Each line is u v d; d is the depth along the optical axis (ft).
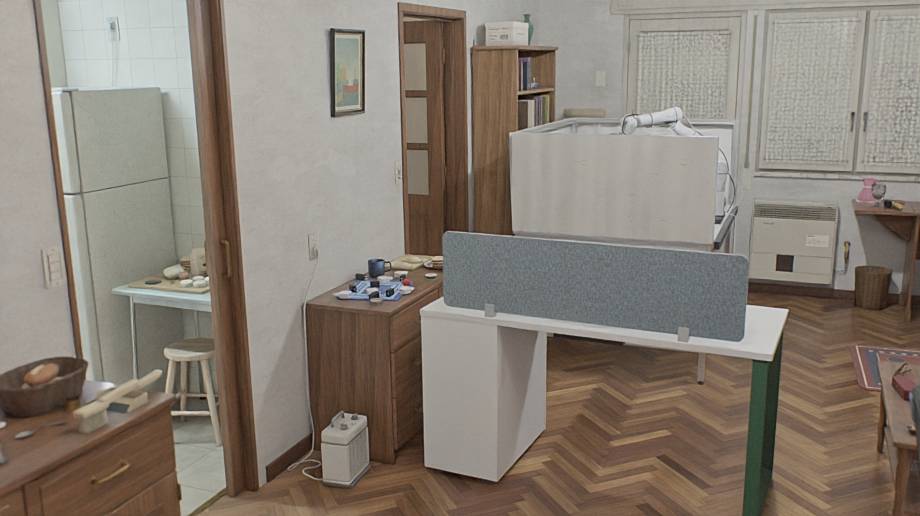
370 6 13.752
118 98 13.176
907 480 10.053
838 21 19.316
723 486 11.690
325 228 12.964
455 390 11.673
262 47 11.155
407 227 15.550
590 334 10.605
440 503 11.343
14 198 7.826
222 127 10.604
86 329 12.973
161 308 14.415
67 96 12.272
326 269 13.080
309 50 12.194
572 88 22.097
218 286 10.883
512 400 11.946
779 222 20.364
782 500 11.299
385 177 14.685
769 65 20.096
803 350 17.072
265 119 11.334
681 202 14.733
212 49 10.414
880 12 18.989
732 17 20.284
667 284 10.125
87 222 12.790
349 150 13.466
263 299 11.595
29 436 7.023
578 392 15.072
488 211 18.439
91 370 13.123
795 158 20.283
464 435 11.764
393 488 11.761
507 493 11.582
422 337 11.728
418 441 13.210
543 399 13.168
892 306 19.990
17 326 7.959
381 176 14.544
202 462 12.610
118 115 13.202
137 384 7.556
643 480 11.887
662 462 12.411
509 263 10.983
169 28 13.813
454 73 17.596
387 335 12.002
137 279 13.841
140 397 7.614
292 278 12.220
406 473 12.185
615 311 10.485
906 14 18.805
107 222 13.154
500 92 17.758
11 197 7.796
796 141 20.186
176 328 14.801
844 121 19.695
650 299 10.256
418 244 18.648
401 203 15.342
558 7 21.787
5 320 7.833
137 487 7.554
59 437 6.996
